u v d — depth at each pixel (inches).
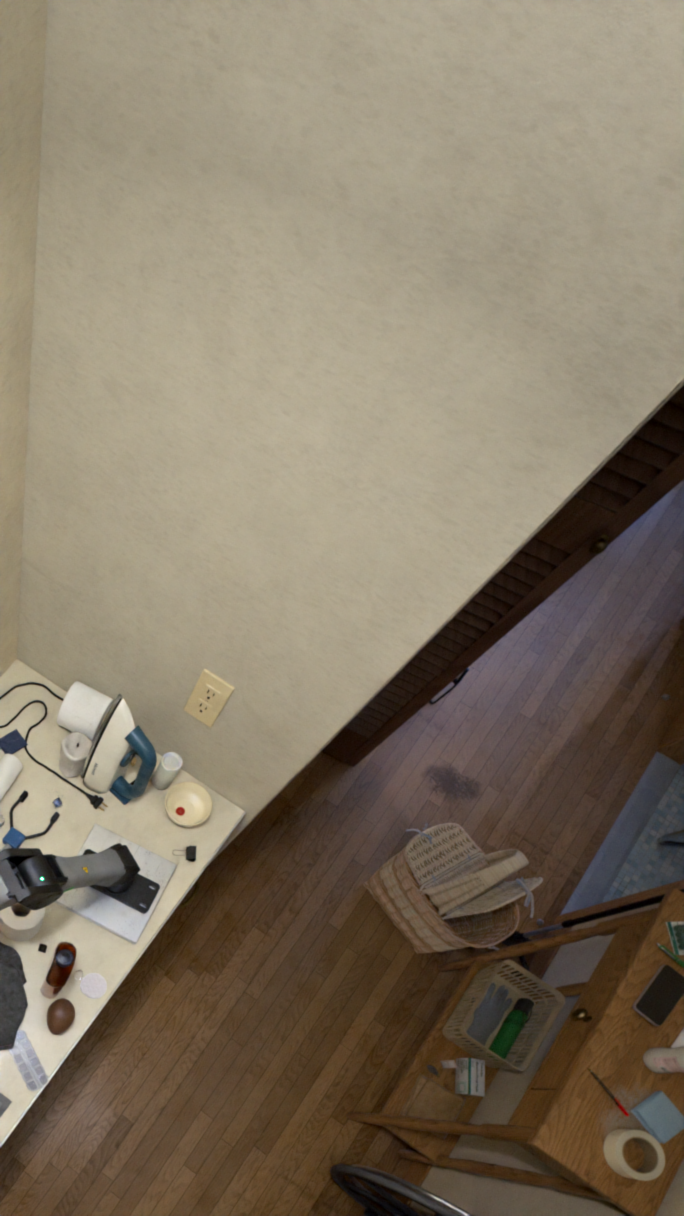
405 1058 80.86
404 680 73.45
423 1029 81.69
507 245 18.68
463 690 92.60
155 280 24.97
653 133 15.78
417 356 21.91
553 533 53.25
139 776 45.23
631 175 16.45
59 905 48.05
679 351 18.26
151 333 26.58
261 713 40.28
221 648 38.03
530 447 21.96
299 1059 80.76
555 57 15.79
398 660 31.46
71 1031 45.96
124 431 30.83
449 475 24.06
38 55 21.50
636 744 90.84
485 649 64.85
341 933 84.43
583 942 77.71
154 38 19.78
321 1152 78.28
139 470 32.00
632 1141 49.84
